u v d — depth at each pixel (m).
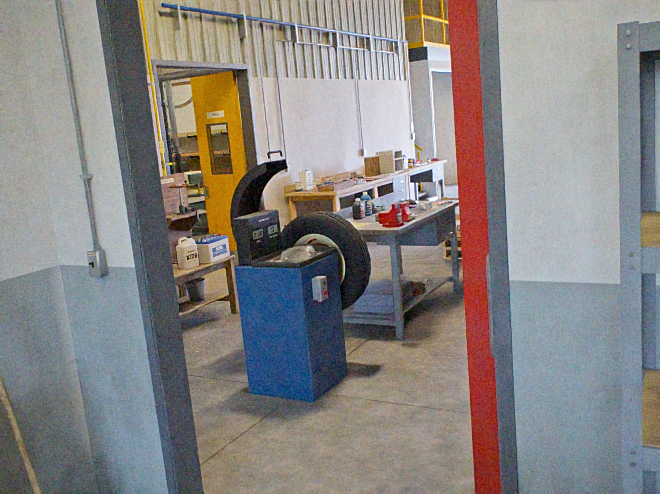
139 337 2.747
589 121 1.747
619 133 1.291
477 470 2.300
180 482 2.833
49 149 2.781
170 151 10.584
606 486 1.923
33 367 2.789
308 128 8.862
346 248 4.463
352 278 4.489
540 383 1.956
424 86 12.807
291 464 3.415
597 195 1.775
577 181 1.792
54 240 2.874
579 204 1.802
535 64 1.784
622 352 1.371
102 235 2.731
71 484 2.963
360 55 10.242
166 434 2.776
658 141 1.679
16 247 2.715
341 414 3.943
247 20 7.703
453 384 4.223
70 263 2.862
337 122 9.560
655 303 1.747
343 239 4.461
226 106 7.859
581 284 1.842
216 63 7.172
